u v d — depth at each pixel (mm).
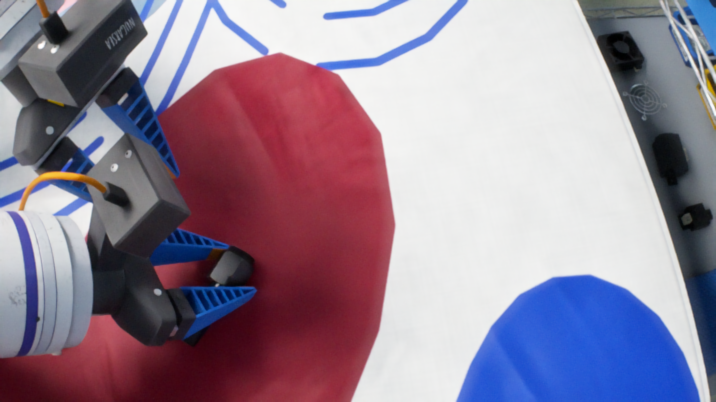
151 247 394
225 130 616
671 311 509
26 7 349
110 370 523
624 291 521
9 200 603
